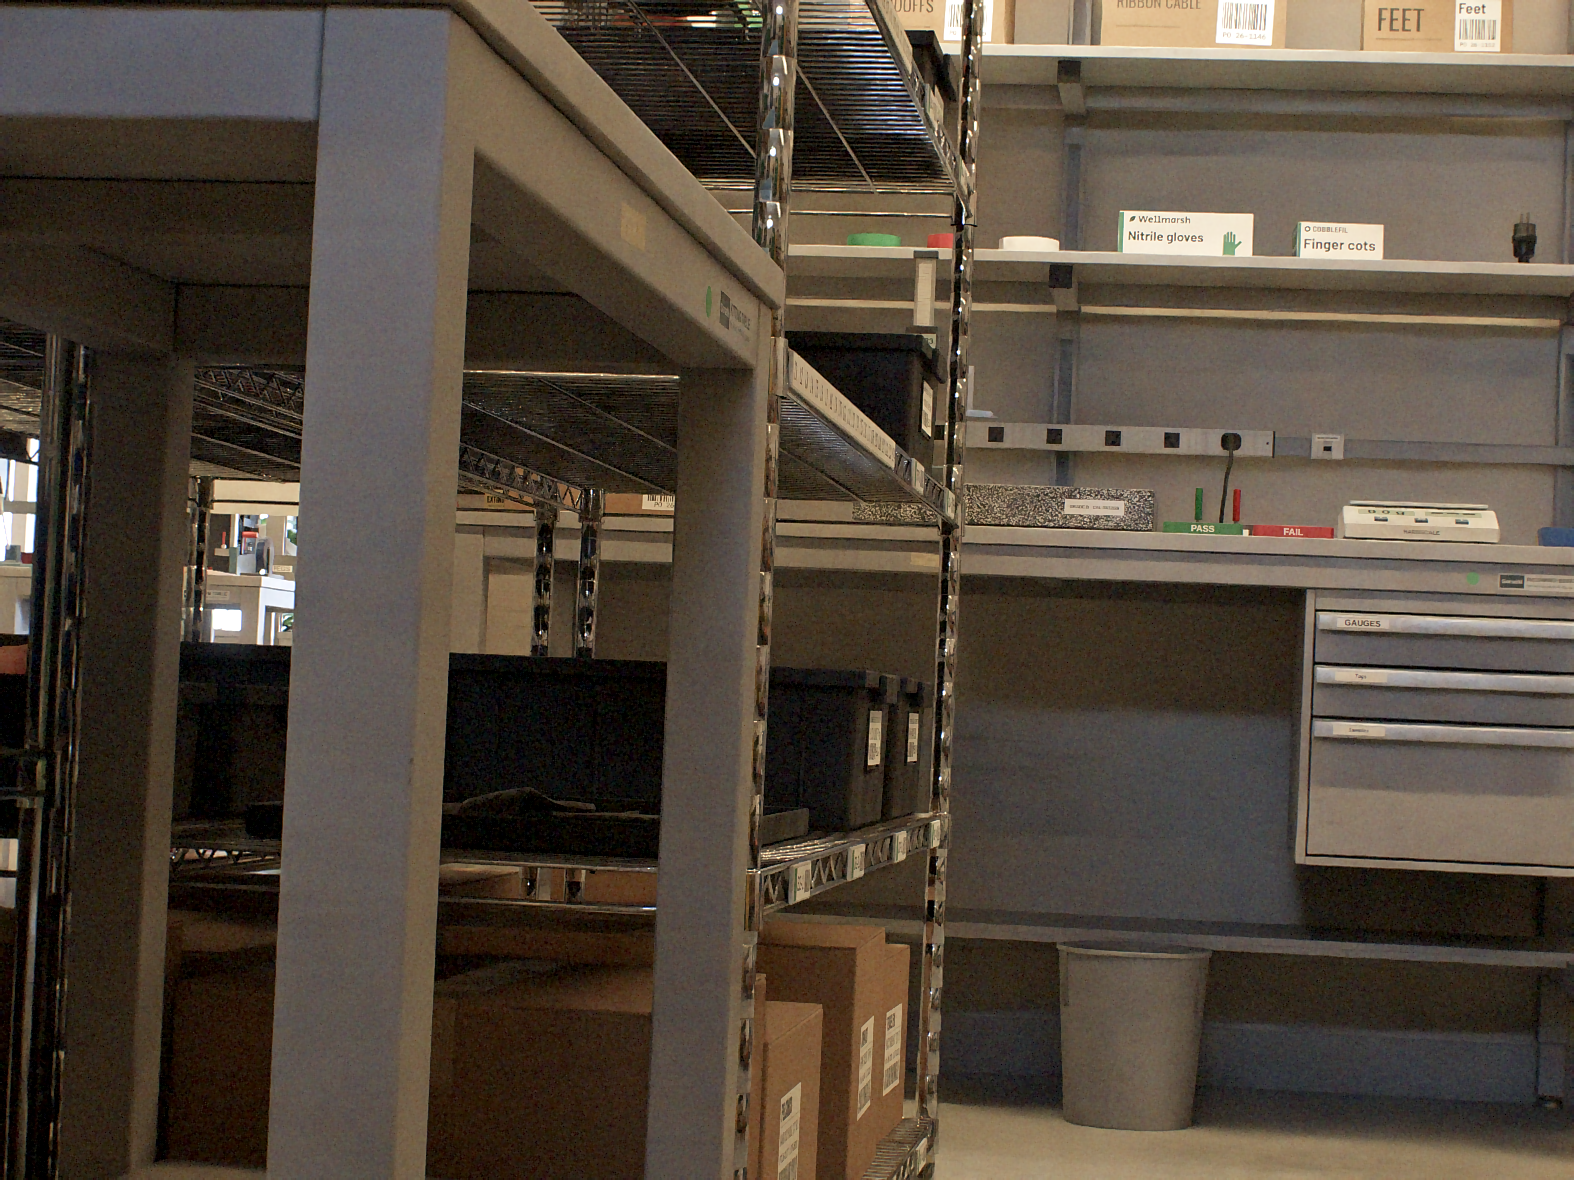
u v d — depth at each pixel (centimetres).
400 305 118.5
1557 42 529.6
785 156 209.1
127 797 203.9
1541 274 494.0
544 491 357.5
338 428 118.6
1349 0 534.7
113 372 205.2
